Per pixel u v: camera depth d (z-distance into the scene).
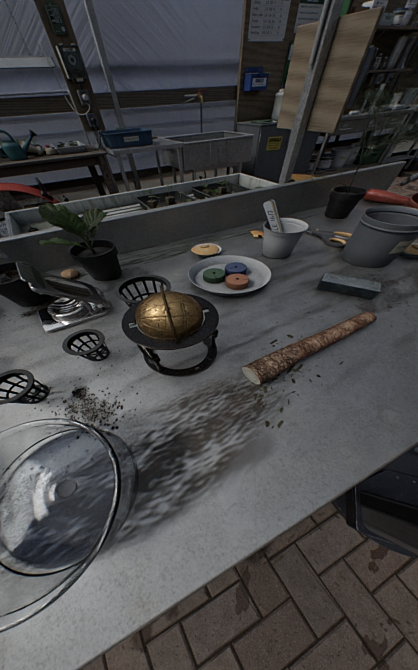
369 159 3.208
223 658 0.609
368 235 0.428
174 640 0.632
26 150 1.678
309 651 0.612
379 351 0.334
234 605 0.670
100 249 0.459
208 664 0.603
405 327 0.364
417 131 3.381
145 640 0.634
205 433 0.263
